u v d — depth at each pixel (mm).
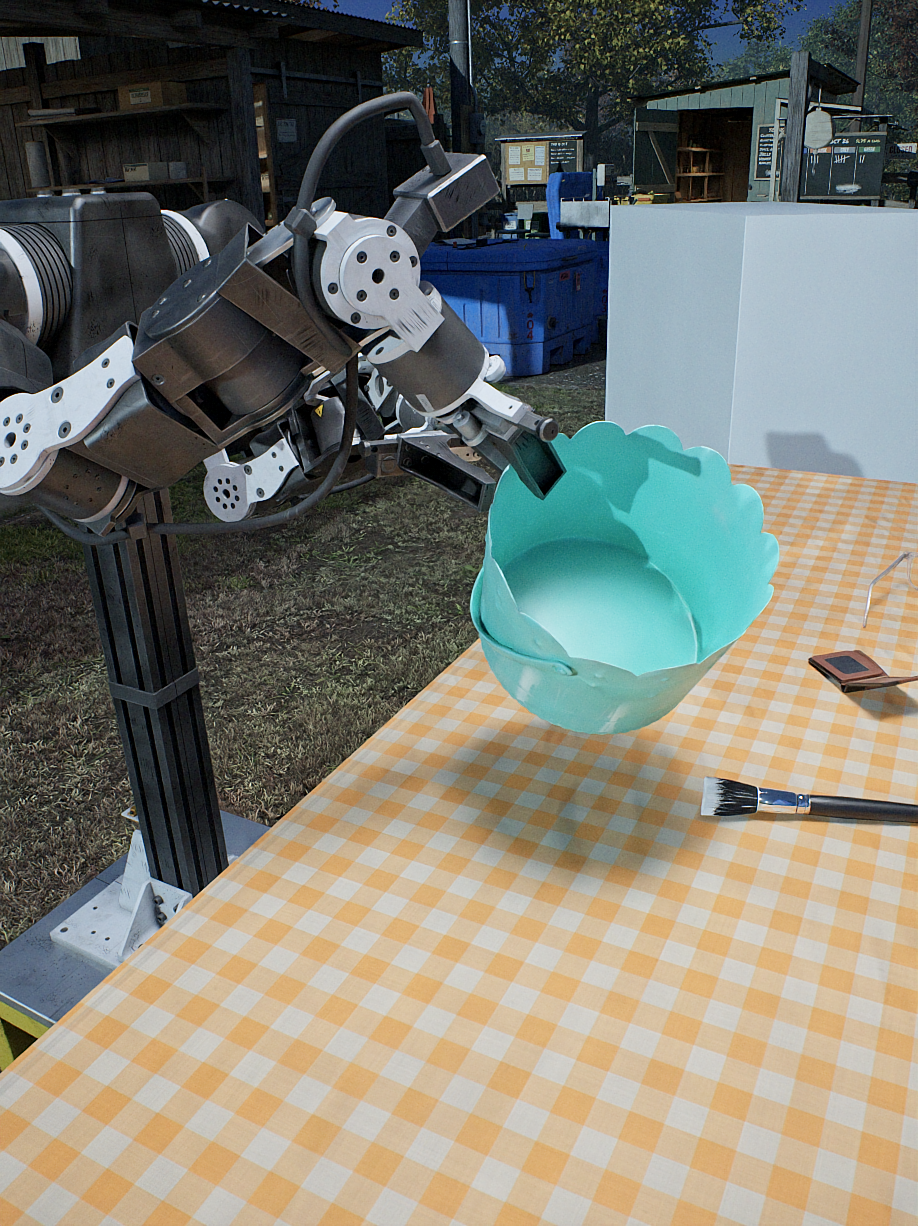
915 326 2050
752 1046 518
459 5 9909
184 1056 524
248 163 5115
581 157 16171
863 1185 441
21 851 1968
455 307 6365
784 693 870
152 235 791
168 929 617
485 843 689
